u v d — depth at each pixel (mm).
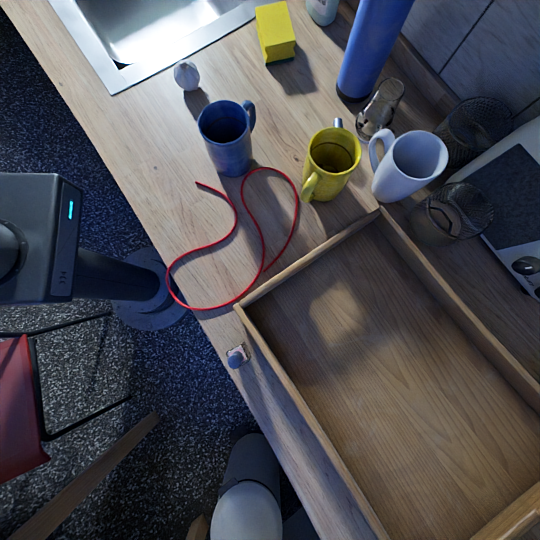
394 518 350
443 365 385
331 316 400
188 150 468
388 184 378
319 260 417
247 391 388
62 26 517
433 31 431
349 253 419
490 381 380
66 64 502
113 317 1308
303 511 1035
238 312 367
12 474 792
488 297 412
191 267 426
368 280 410
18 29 514
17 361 835
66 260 583
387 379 381
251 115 420
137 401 1231
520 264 363
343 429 369
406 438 367
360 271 413
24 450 786
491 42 382
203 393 1234
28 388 818
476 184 372
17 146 1495
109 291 860
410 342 391
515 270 374
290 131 474
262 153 466
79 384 1250
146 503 1156
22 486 1179
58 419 1223
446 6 404
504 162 330
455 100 447
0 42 1617
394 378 382
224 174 445
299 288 409
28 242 546
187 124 479
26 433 794
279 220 440
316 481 365
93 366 1264
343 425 370
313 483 365
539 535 357
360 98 470
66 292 579
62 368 1265
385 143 367
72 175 1462
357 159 359
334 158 429
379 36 372
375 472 359
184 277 423
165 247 433
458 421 371
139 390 1240
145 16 735
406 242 385
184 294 418
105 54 504
